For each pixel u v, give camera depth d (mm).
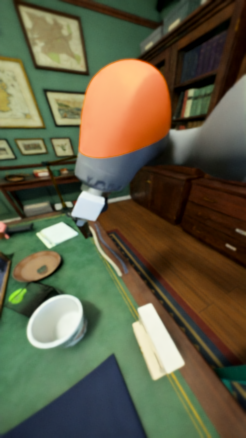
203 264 1285
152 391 258
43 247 614
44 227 756
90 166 216
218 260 1321
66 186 2078
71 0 1183
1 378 277
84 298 412
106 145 193
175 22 1093
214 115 140
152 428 225
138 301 400
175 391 257
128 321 357
